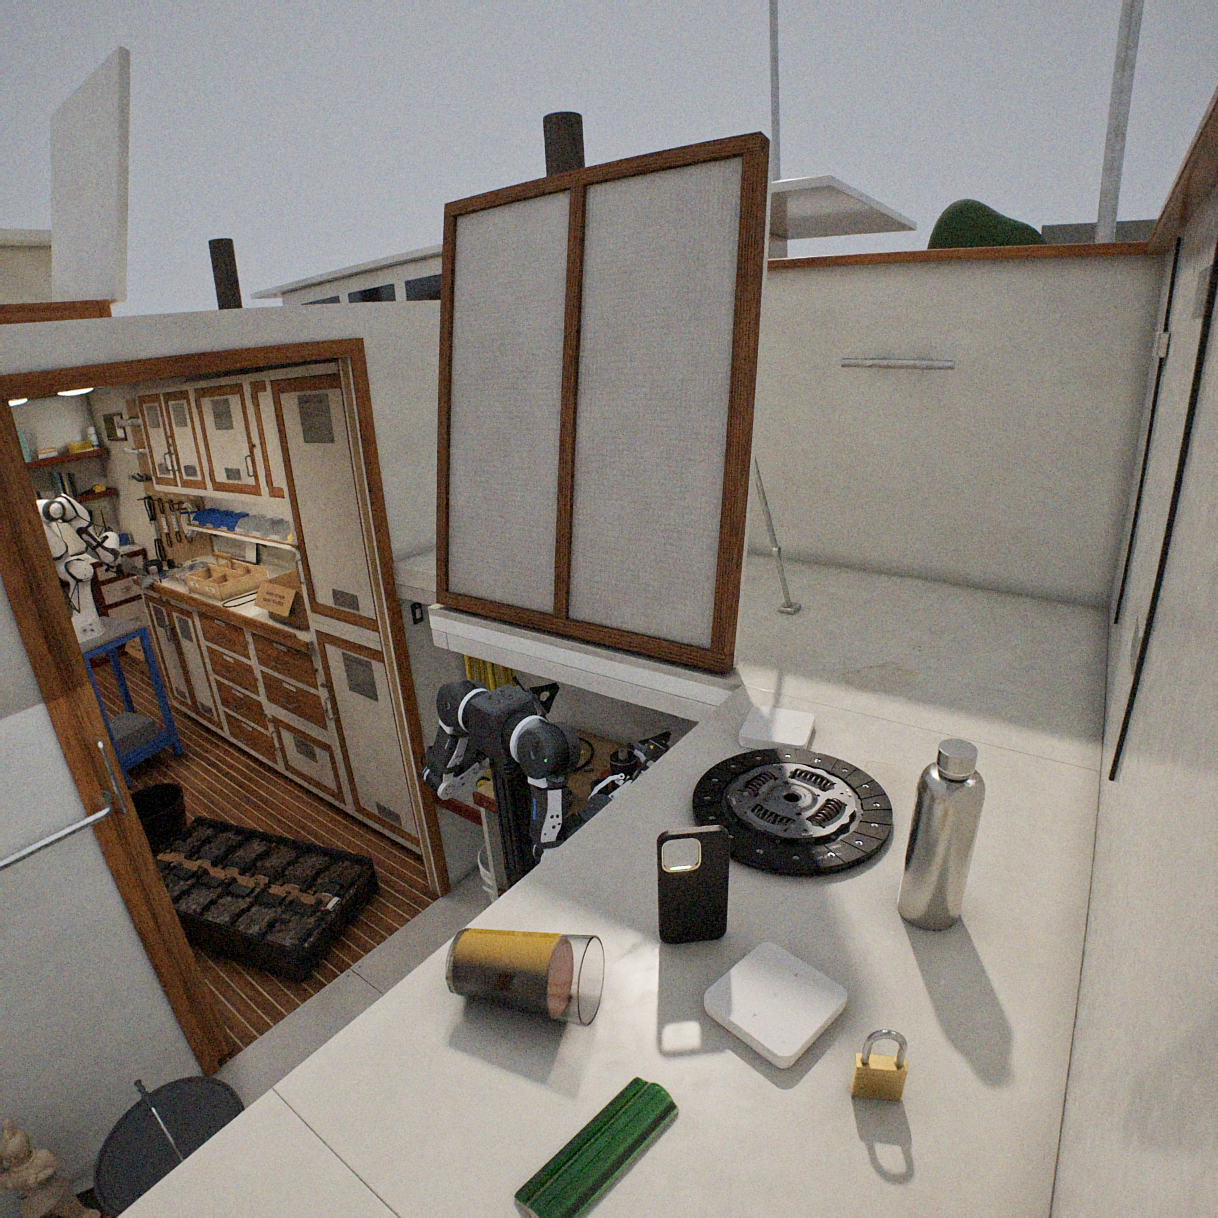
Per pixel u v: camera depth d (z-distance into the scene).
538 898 0.862
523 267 1.526
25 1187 1.435
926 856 0.737
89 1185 1.663
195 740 3.945
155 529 4.836
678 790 1.057
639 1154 0.558
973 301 1.564
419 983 0.743
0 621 1.393
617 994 0.720
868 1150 0.543
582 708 2.328
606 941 0.791
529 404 1.578
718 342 1.290
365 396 2.061
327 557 2.564
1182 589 0.577
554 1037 0.674
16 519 1.398
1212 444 0.533
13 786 1.459
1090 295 1.414
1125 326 1.394
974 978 0.695
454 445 1.738
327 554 2.558
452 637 1.847
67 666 1.536
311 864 2.705
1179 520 0.660
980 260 1.523
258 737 3.522
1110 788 0.834
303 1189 0.534
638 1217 0.509
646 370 1.389
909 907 0.773
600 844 0.953
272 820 3.212
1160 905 0.410
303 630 2.936
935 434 1.722
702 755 1.142
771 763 1.080
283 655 3.034
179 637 3.808
